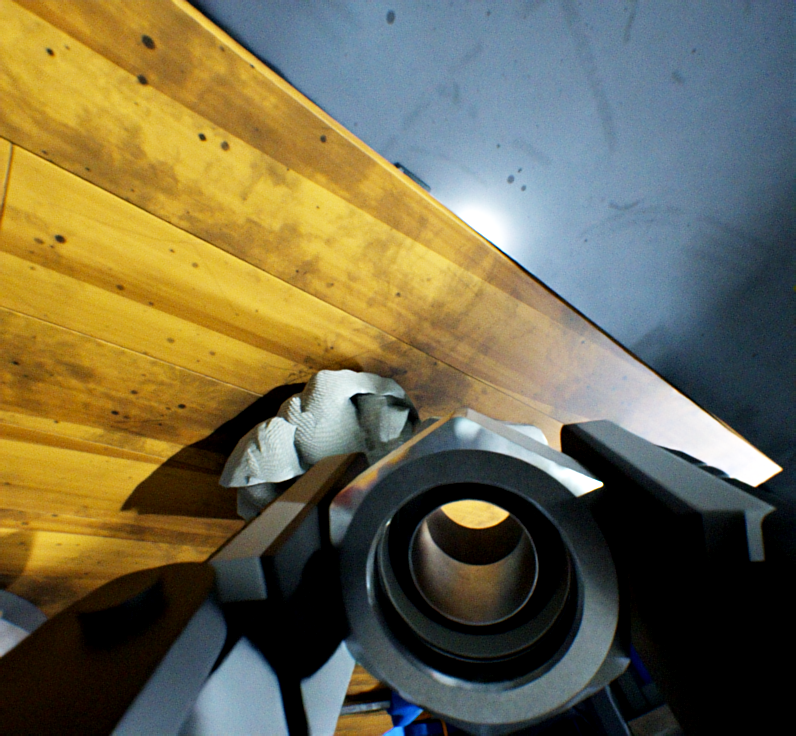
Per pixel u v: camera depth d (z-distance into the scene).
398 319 0.141
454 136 0.883
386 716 0.449
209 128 0.097
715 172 1.079
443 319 0.145
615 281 1.226
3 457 0.139
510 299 0.146
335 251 0.121
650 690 1.060
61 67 0.086
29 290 0.109
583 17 0.808
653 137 0.984
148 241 0.108
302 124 0.100
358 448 0.132
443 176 0.929
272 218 0.112
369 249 0.123
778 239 1.269
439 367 0.158
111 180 0.099
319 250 0.120
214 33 0.087
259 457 0.130
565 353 0.169
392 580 0.050
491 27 0.783
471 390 0.170
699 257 1.242
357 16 0.730
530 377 0.173
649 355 1.466
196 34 0.087
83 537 0.171
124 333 0.122
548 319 0.156
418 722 3.997
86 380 0.129
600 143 0.963
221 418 0.150
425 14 0.749
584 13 0.804
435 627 0.050
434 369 0.158
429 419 0.061
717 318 1.427
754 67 0.942
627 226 1.118
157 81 0.090
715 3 0.848
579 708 5.520
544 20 0.796
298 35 0.727
